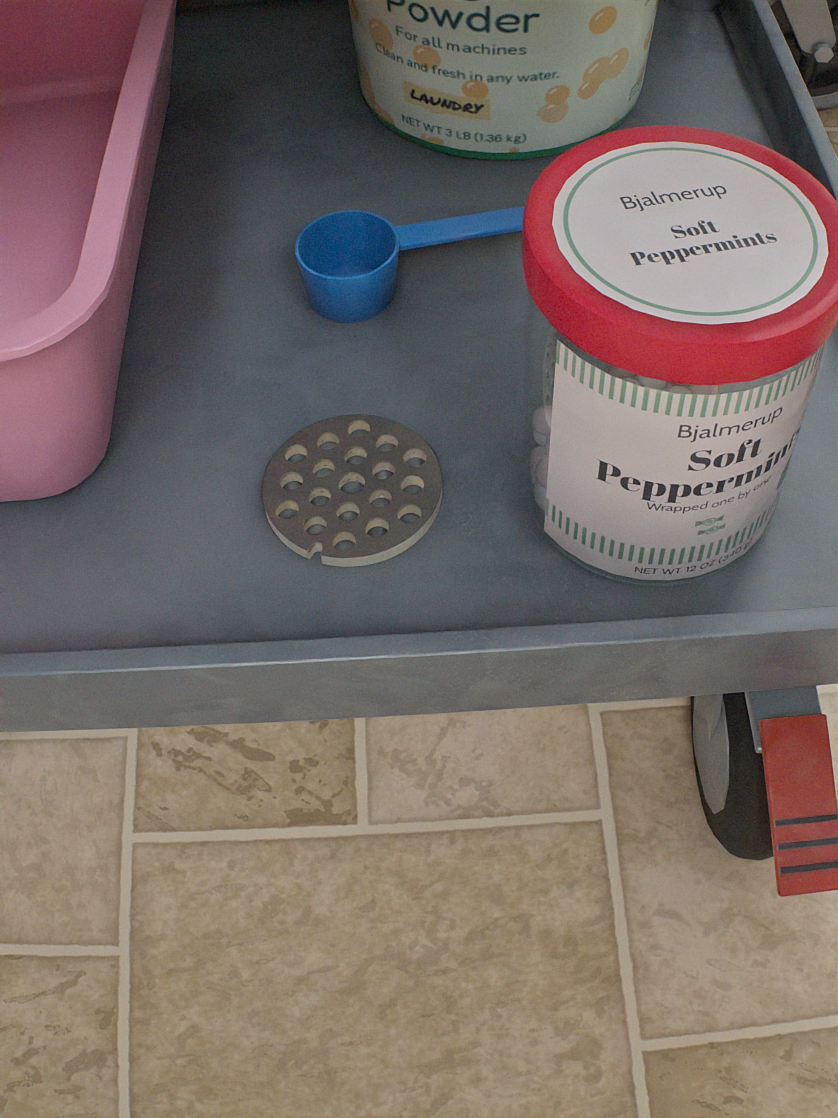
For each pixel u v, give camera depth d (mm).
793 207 351
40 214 515
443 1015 473
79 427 400
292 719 399
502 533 430
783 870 406
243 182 532
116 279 422
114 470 442
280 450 441
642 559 405
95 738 535
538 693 398
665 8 621
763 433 361
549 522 417
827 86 777
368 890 501
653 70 586
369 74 535
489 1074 460
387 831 516
